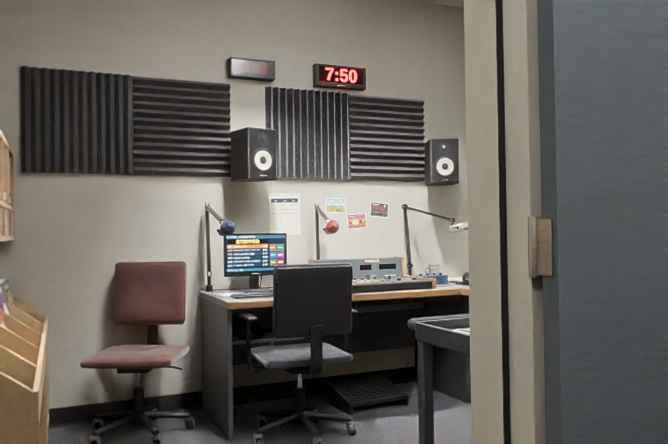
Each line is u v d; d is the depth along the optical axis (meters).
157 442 3.219
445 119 4.740
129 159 3.771
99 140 3.711
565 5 0.986
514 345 1.081
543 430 1.046
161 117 3.871
